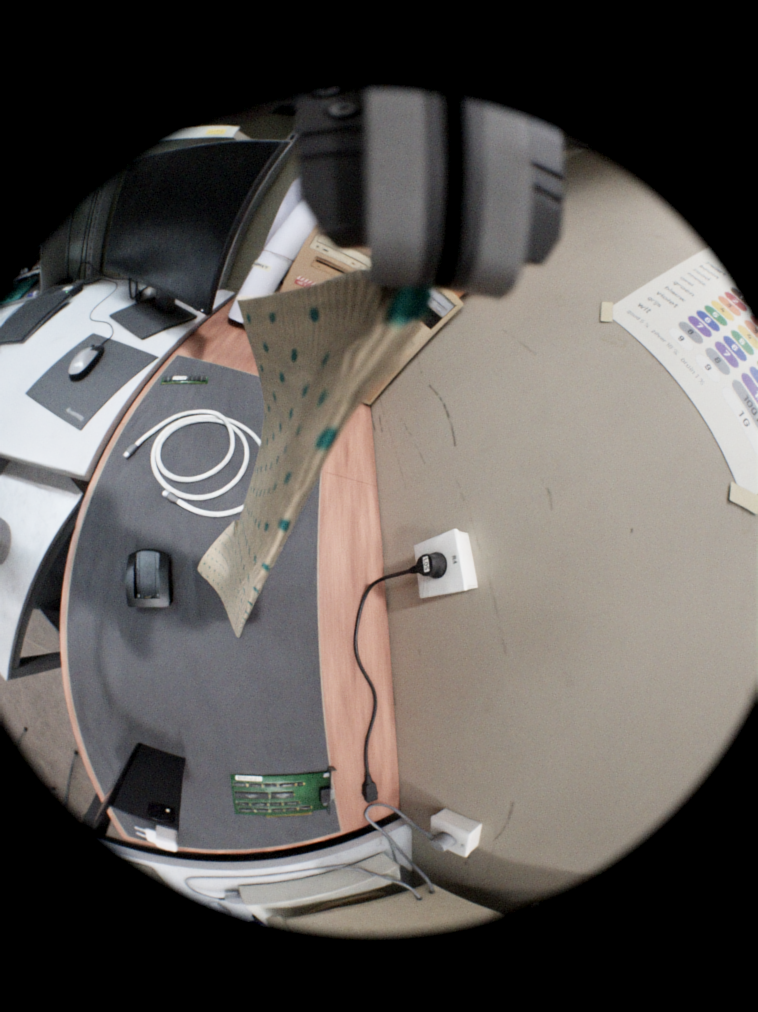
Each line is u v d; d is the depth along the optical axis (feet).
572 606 0.583
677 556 0.294
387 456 1.764
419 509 1.363
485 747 0.627
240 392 1.372
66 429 0.498
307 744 0.792
